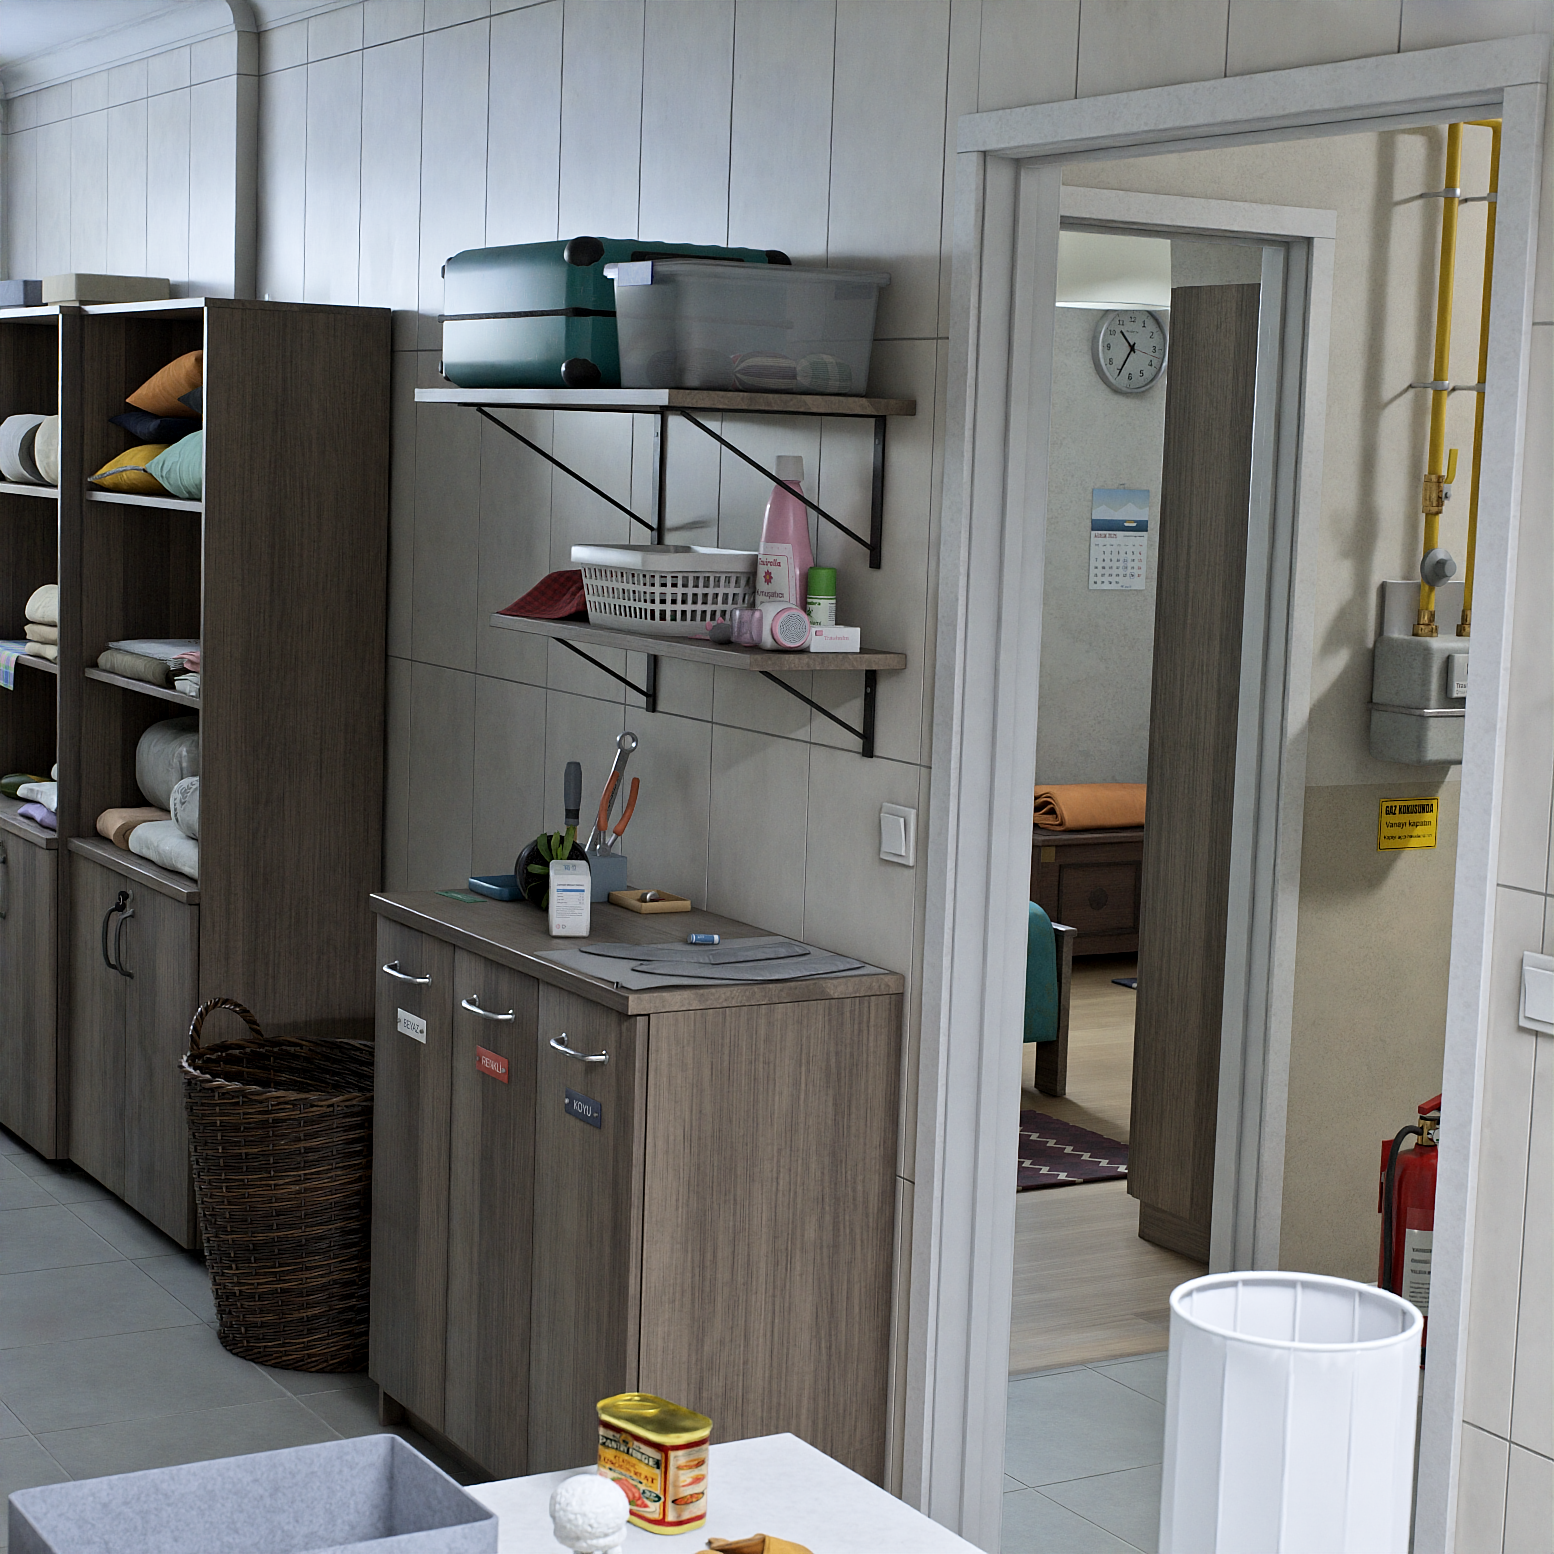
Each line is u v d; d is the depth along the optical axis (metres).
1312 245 5.232
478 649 5.395
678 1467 2.257
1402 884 5.540
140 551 6.258
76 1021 6.271
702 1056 3.998
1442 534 5.487
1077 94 3.742
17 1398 4.895
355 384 5.647
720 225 4.559
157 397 5.969
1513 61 3.056
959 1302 4.122
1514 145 3.058
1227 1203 5.492
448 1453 4.685
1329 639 5.375
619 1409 2.310
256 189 6.325
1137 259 7.276
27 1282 5.553
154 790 6.135
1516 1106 3.116
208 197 6.450
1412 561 5.457
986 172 3.924
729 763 4.584
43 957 6.315
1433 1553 3.227
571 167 5.004
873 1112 4.154
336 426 5.638
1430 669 5.293
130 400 6.057
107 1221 5.994
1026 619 4.042
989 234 3.936
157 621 6.296
